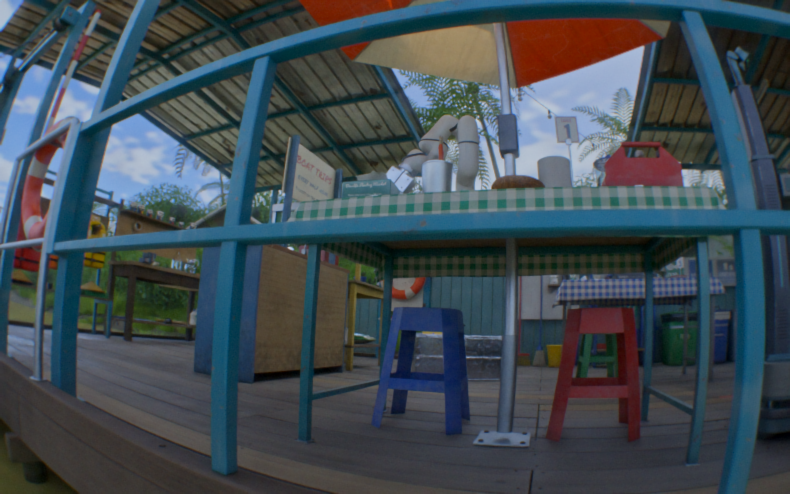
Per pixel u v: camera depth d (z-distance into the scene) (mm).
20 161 1500
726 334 3465
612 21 1881
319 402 1910
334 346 3224
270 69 848
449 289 5290
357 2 2008
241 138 812
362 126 5020
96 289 3600
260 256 2395
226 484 661
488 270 1784
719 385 2012
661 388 2224
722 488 411
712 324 2304
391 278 1874
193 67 3943
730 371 2611
